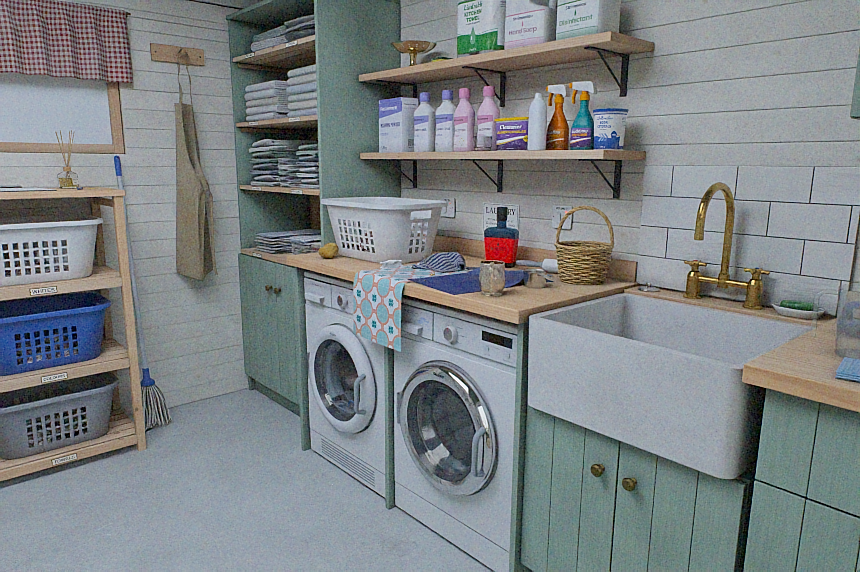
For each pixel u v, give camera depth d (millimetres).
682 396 1376
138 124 3001
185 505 2384
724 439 1319
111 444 2740
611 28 1919
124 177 2997
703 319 1807
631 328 1990
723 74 1810
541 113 2058
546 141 2150
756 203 1774
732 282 1804
